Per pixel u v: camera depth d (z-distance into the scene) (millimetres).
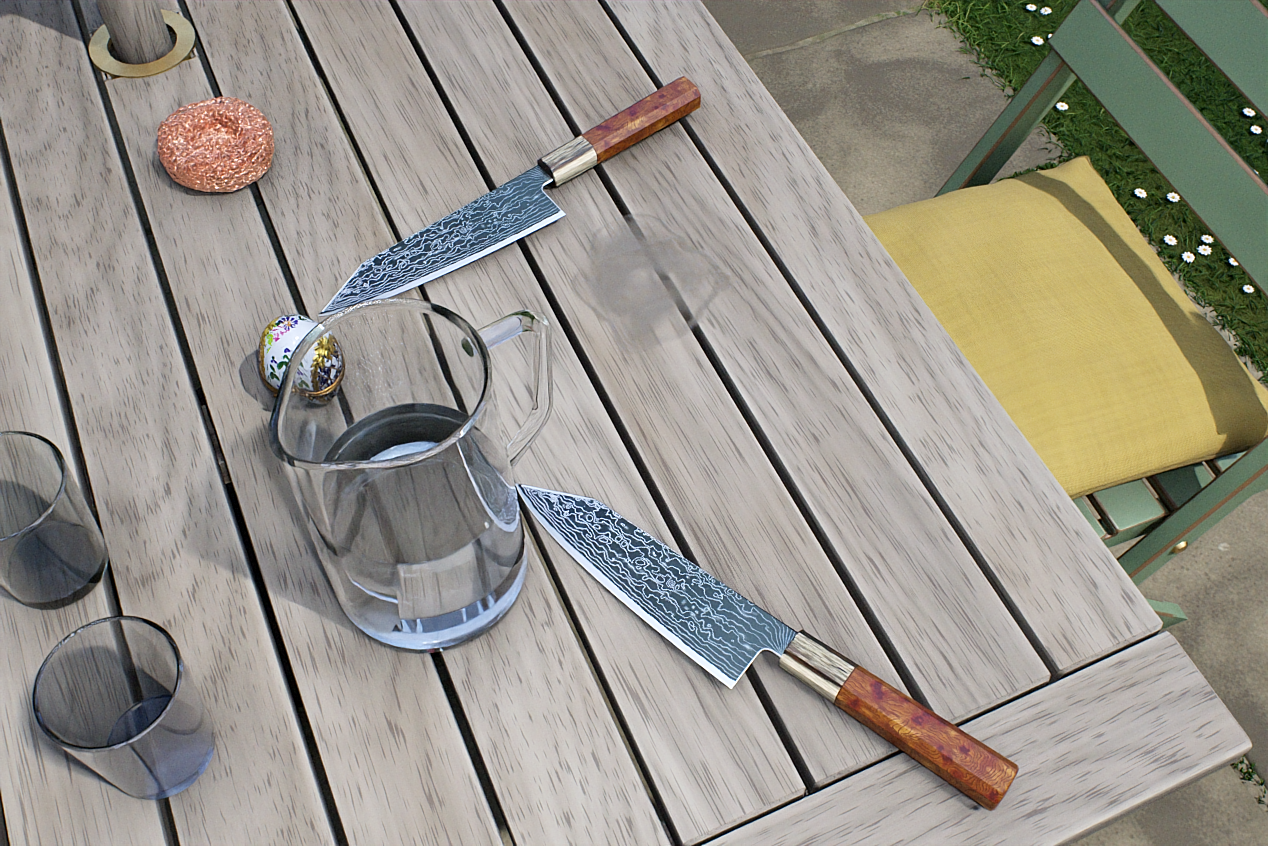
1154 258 1165
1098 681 701
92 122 933
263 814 650
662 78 974
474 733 676
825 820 654
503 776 663
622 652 705
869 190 1939
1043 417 1038
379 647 702
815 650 687
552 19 1010
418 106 950
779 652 696
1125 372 1059
